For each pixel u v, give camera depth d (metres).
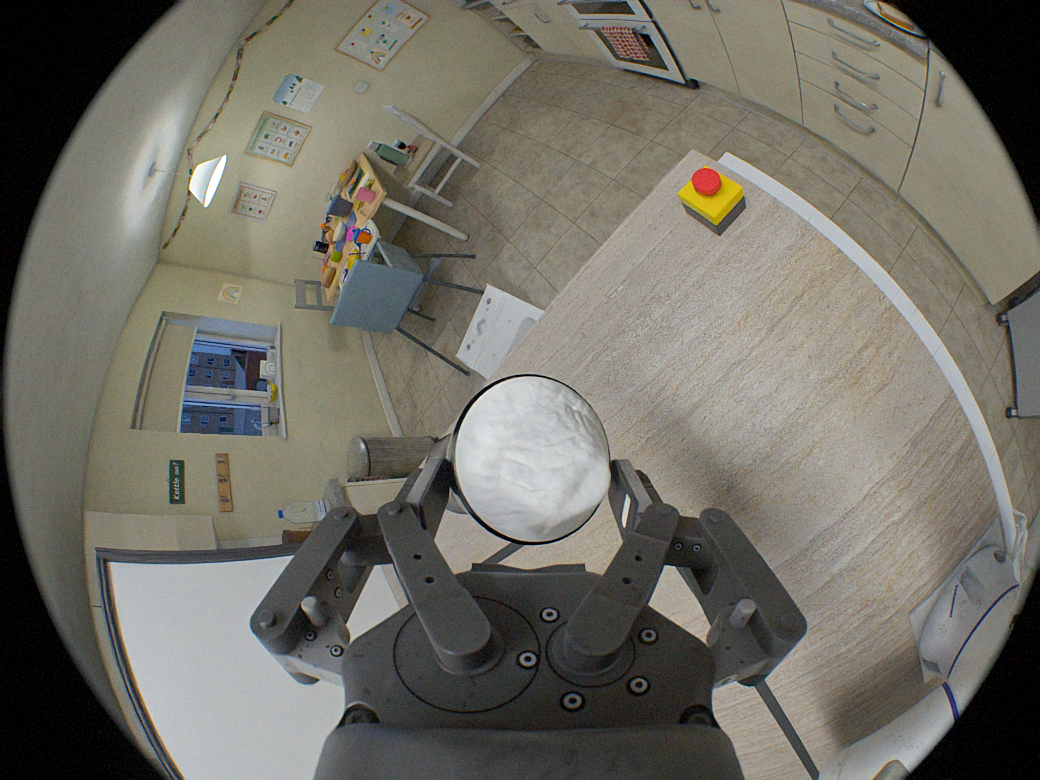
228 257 1.922
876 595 0.208
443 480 0.138
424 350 2.342
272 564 0.649
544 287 1.716
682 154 1.250
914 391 0.215
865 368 0.266
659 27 0.776
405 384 2.473
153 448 0.924
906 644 0.139
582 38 1.215
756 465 0.352
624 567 0.073
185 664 0.252
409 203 2.671
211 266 1.846
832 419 0.294
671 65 1.002
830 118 0.564
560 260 1.664
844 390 0.285
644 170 1.378
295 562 0.070
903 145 0.327
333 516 0.093
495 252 1.968
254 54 0.750
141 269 1.049
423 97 1.889
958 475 0.151
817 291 0.307
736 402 0.375
